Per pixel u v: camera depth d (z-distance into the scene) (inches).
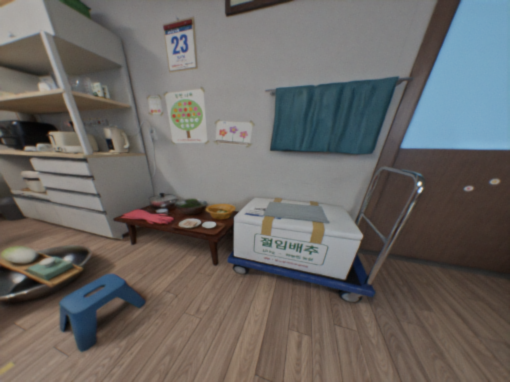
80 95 38.22
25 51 38.98
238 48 37.11
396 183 41.35
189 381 21.67
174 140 51.48
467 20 29.16
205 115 45.38
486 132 33.65
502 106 31.69
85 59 42.17
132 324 28.45
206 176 52.99
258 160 45.65
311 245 31.01
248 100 40.59
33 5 31.92
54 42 35.33
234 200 53.22
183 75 43.09
